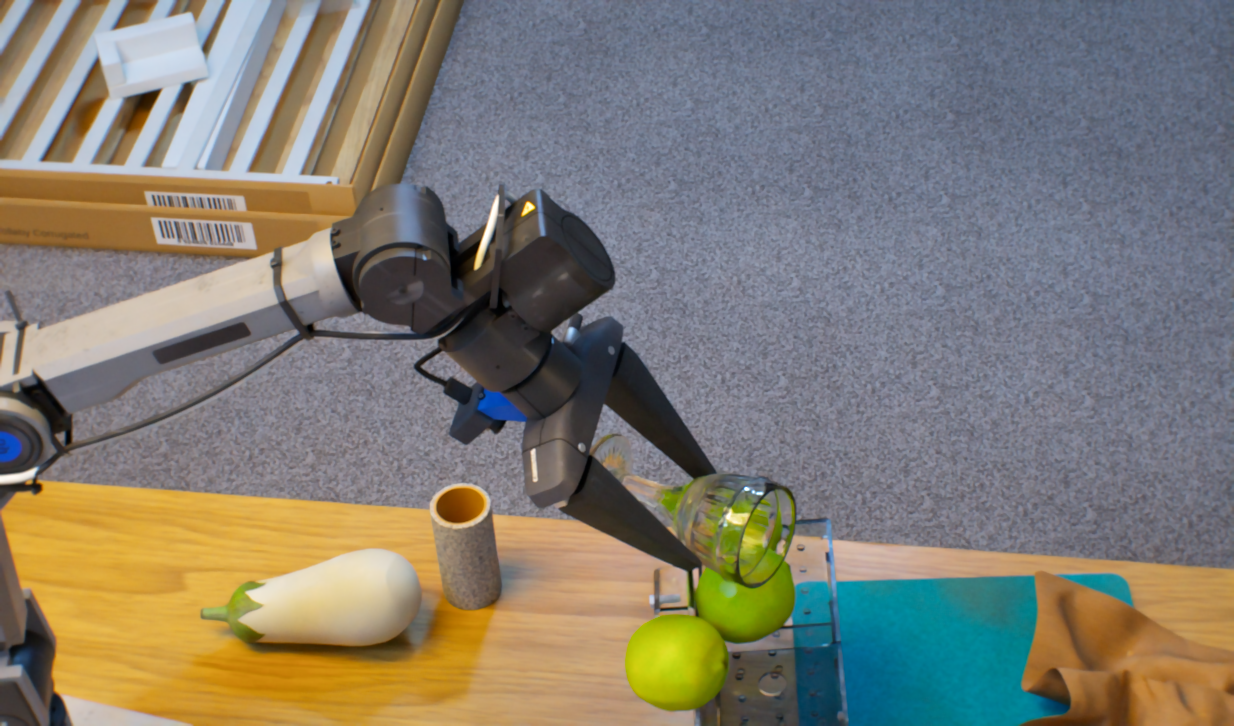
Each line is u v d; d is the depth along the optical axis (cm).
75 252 327.6
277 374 305.2
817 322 307.2
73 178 320.6
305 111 346.9
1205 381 294.3
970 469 284.6
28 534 183.6
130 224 323.1
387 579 167.7
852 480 284.3
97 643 174.4
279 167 336.5
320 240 129.6
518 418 140.2
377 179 322.3
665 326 308.3
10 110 339.8
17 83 345.1
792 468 286.5
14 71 359.5
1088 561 175.2
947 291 310.6
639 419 144.7
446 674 170.1
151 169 325.5
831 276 314.3
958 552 176.6
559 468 134.6
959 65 350.7
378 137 326.2
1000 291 310.0
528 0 371.2
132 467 293.1
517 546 179.7
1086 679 157.1
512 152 340.0
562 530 180.7
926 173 330.7
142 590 178.3
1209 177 326.3
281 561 179.8
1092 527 276.0
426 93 349.0
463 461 290.6
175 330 130.2
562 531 180.6
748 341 305.1
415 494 286.6
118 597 177.9
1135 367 297.1
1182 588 172.6
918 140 336.8
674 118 344.3
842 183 330.0
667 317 309.7
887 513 279.7
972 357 300.2
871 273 314.3
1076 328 303.4
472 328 132.7
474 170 337.2
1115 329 302.9
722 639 146.5
